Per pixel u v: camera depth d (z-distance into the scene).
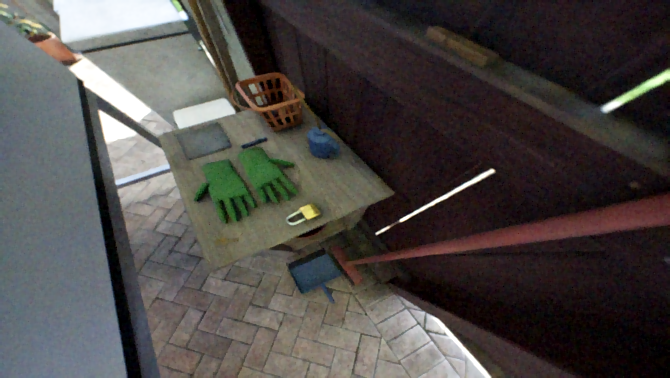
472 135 0.220
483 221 0.334
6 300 0.252
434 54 0.203
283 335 0.995
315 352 0.961
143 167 1.520
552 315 0.329
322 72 0.495
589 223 0.152
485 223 0.333
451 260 0.509
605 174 0.149
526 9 0.158
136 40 0.958
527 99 0.163
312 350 0.965
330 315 1.036
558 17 0.148
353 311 1.048
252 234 0.475
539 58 0.168
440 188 0.377
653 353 0.223
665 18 0.116
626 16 0.126
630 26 0.127
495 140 0.202
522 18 0.163
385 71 0.271
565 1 0.141
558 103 0.157
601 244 0.178
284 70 0.722
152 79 1.125
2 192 0.317
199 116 1.262
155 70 1.093
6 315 0.244
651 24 0.121
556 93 0.163
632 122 0.145
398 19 0.233
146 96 1.189
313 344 0.977
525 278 0.331
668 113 0.133
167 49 1.034
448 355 0.956
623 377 0.214
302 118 0.675
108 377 0.288
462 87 0.199
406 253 0.422
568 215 0.167
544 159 0.176
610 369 0.227
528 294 0.347
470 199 0.330
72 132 0.526
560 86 0.167
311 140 0.516
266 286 1.106
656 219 0.124
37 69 0.561
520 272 0.332
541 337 0.309
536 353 0.287
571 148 0.157
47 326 0.268
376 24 0.239
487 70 0.180
